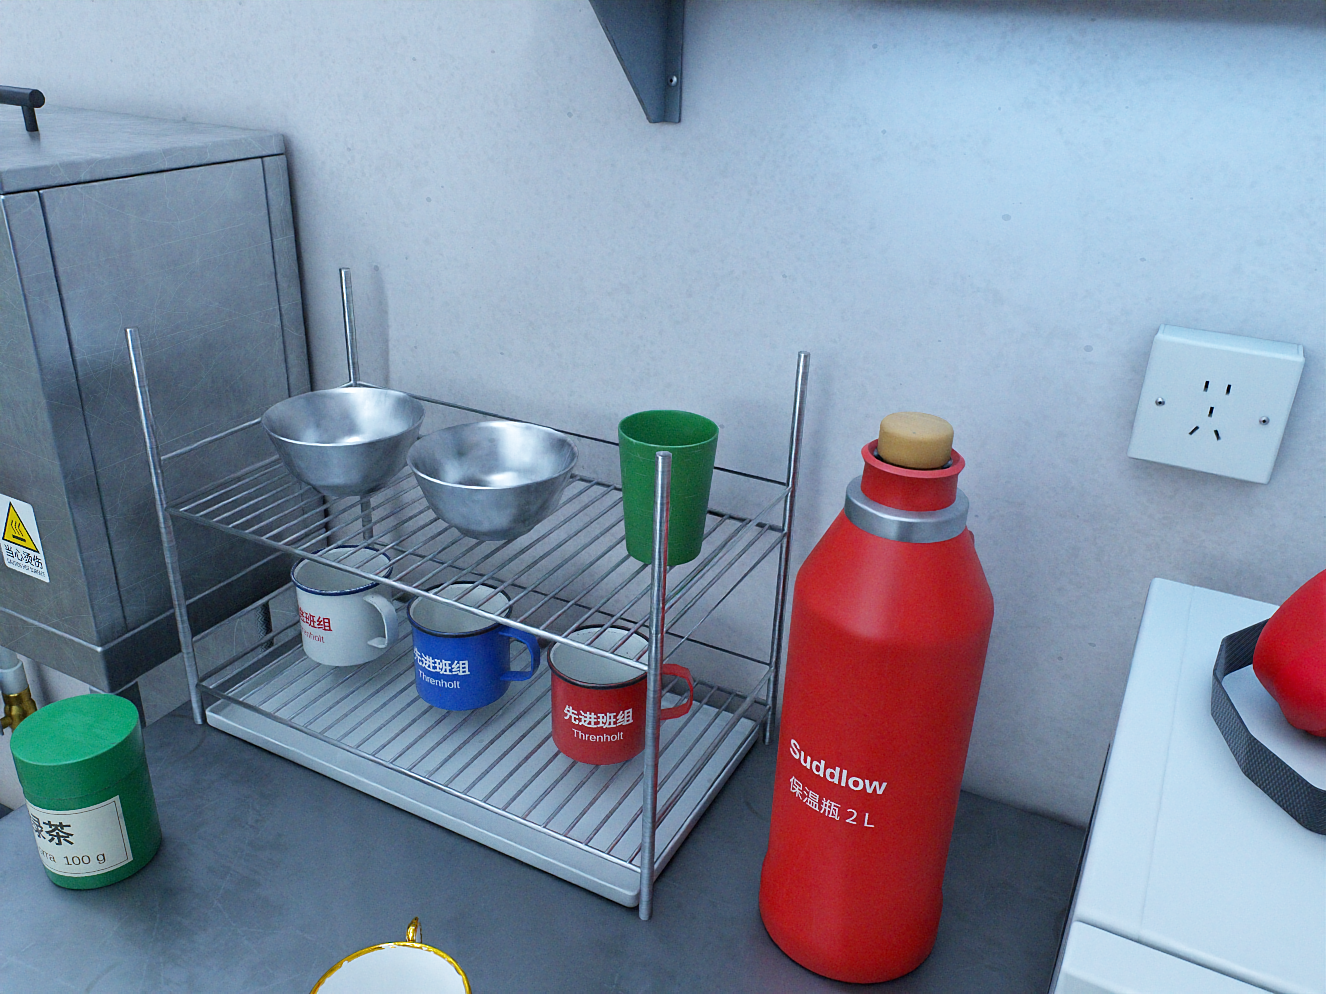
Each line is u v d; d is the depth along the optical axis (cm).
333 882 79.7
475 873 81.0
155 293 92.3
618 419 96.0
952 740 66.1
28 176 80.3
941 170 75.5
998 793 91.6
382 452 86.6
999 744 89.9
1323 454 70.8
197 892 78.4
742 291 85.9
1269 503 73.4
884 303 80.9
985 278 76.8
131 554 96.1
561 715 85.4
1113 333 74.1
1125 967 41.9
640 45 77.7
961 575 62.9
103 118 105.4
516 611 110.5
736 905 79.1
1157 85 67.7
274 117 101.9
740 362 88.3
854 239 80.2
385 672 103.3
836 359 84.3
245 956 73.5
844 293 82.0
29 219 81.1
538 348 97.2
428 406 106.0
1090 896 44.9
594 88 85.6
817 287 82.9
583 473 100.0
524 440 89.5
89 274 86.5
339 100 97.6
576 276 92.6
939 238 77.3
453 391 103.8
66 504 89.5
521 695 100.7
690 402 91.9
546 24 85.5
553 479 80.4
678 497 78.0
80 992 70.5
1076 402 77.0
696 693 103.2
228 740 94.0
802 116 78.7
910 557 62.0
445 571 113.2
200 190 93.9
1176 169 68.8
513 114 89.8
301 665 103.8
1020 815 88.8
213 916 76.5
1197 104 67.0
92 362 88.4
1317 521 72.4
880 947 71.9
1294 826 49.2
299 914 76.9
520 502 79.9
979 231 75.8
